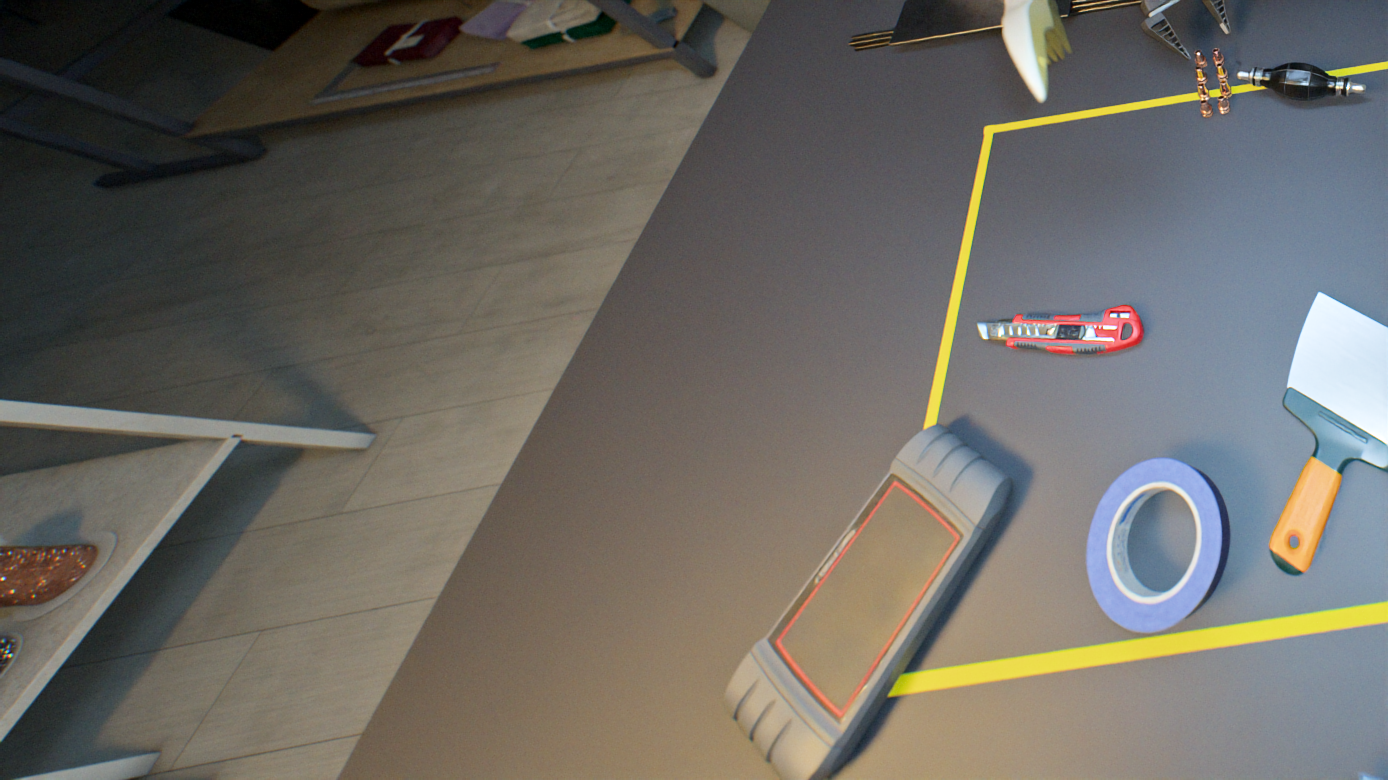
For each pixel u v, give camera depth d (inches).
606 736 20.28
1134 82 35.26
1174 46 33.90
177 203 76.09
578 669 21.44
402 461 54.05
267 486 53.93
